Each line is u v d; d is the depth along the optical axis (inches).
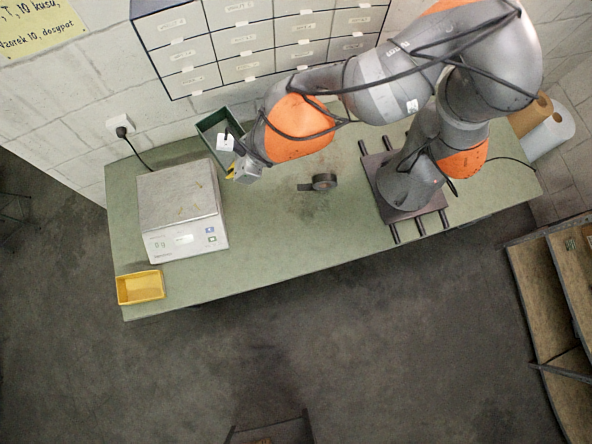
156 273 42.29
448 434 66.04
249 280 42.43
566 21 39.62
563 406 62.19
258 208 45.02
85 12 21.80
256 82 40.79
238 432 62.35
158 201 40.88
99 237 78.83
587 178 59.51
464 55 15.44
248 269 42.80
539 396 67.74
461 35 14.25
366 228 44.38
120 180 46.09
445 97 21.56
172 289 41.96
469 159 27.27
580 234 57.75
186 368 70.74
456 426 66.54
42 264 76.50
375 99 18.33
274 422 67.66
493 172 47.03
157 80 34.31
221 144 25.62
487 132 25.17
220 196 45.45
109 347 71.38
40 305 73.41
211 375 70.46
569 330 67.22
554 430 65.37
